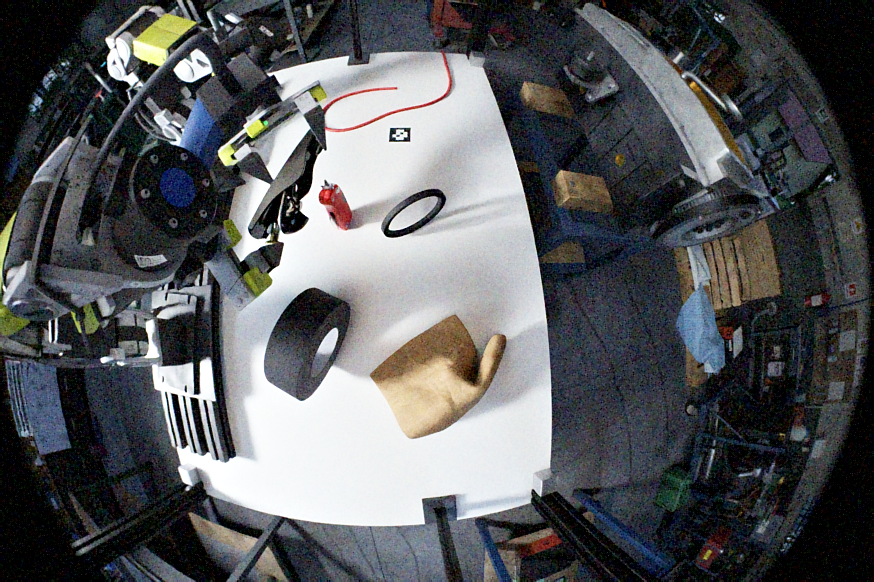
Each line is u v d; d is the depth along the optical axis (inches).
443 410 11.42
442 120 18.95
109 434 26.51
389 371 14.55
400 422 11.64
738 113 5.15
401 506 13.60
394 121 18.54
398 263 16.48
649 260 51.36
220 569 18.71
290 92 18.64
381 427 14.61
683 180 9.66
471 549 36.01
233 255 7.55
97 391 28.56
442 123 18.88
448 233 17.12
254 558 18.40
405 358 14.83
